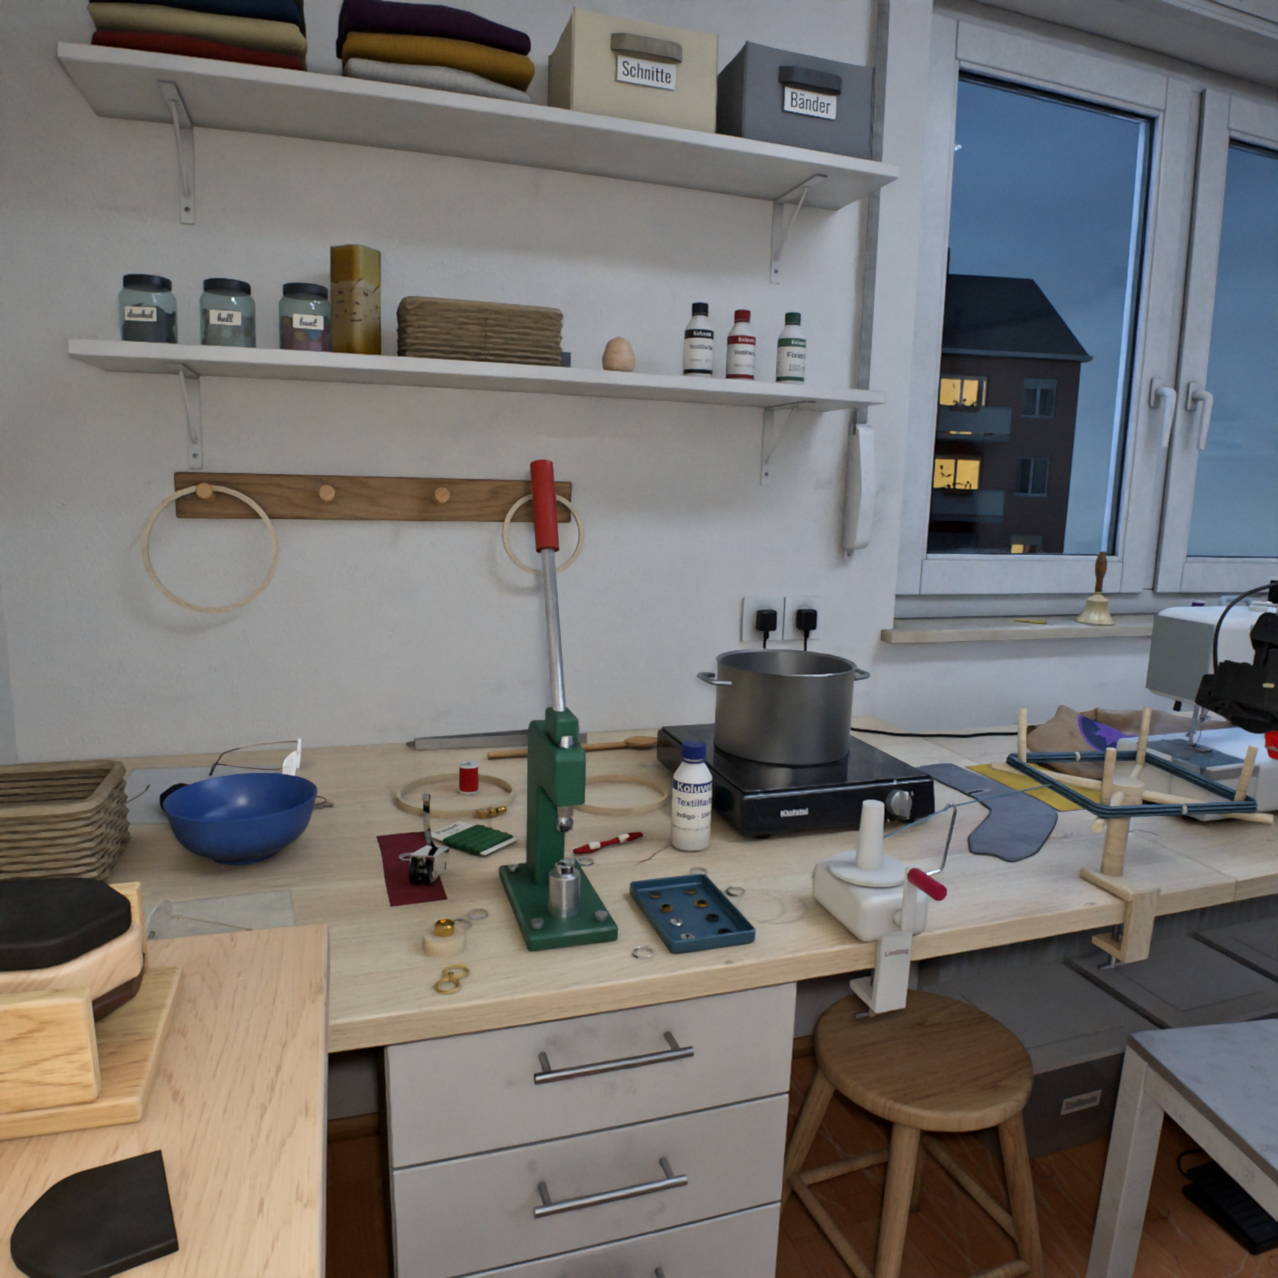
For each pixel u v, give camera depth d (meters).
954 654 1.861
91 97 1.169
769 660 1.416
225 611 1.372
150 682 1.388
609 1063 0.839
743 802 1.128
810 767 1.237
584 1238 0.906
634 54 1.282
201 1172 0.416
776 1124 0.958
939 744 1.608
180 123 1.253
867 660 1.796
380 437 1.435
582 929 0.865
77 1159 0.418
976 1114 1.076
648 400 1.564
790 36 1.532
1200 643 1.234
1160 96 1.915
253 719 1.446
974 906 0.969
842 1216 1.466
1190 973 1.833
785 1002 0.933
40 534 1.305
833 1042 1.215
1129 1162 1.034
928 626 1.846
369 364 1.227
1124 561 2.098
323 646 1.462
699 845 1.098
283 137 1.316
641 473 1.583
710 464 1.621
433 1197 0.843
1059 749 1.510
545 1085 0.860
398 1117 0.818
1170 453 2.100
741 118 1.358
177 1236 0.378
